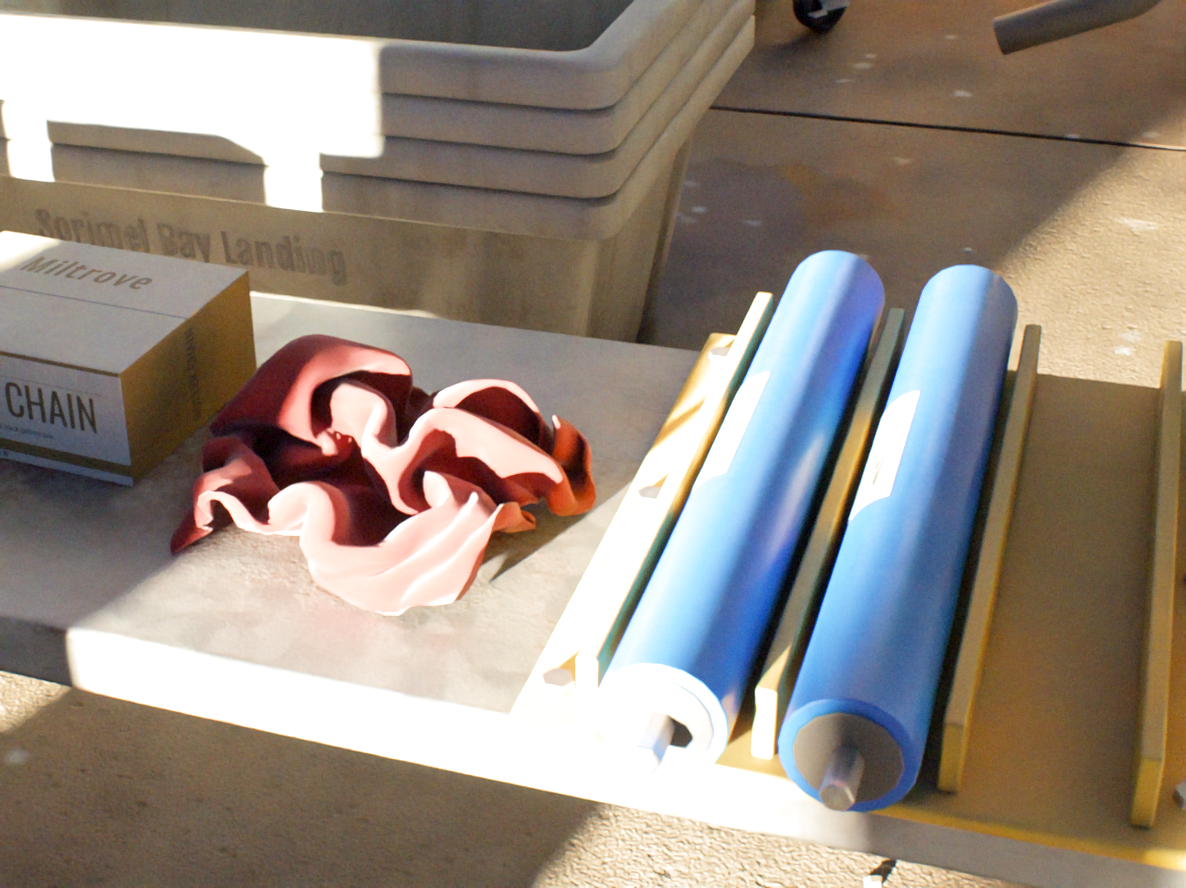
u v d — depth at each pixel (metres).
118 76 1.248
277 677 0.757
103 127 1.269
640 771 0.644
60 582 0.824
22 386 0.898
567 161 1.142
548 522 0.843
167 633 0.785
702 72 1.322
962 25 2.172
